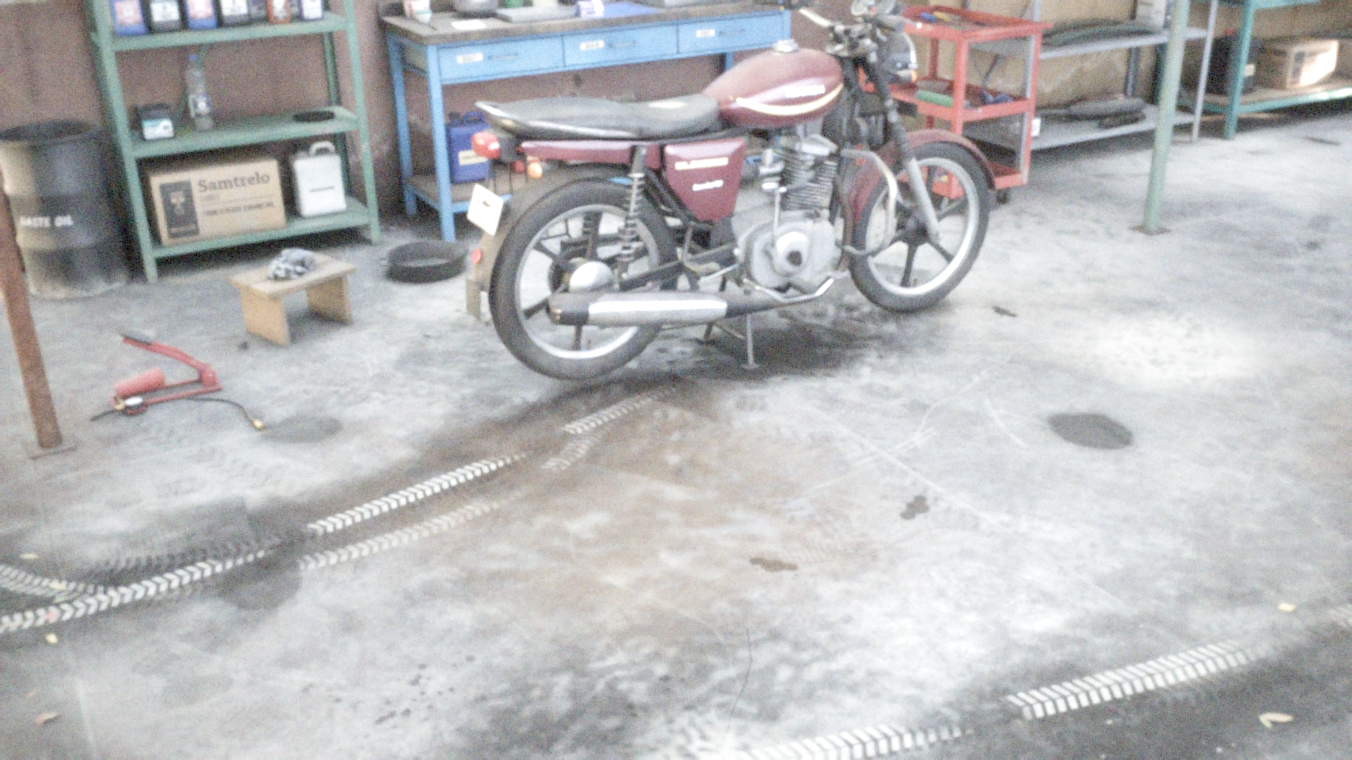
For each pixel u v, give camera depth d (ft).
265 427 11.939
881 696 8.145
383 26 17.085
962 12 18.357
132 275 16.053
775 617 8.967
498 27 16.189
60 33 15.458
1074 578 9.353
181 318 14.621
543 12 17.208
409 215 18.203
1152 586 9.239
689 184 11.913
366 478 10.975
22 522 10.385
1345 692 8.099
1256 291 14.804
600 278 12.066
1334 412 11.826
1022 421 11.769
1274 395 12.189
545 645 8.712
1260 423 11.643
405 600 9.245
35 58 15.421
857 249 13.594
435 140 16.380
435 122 16.277
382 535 10.093
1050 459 11.071
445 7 17.545
